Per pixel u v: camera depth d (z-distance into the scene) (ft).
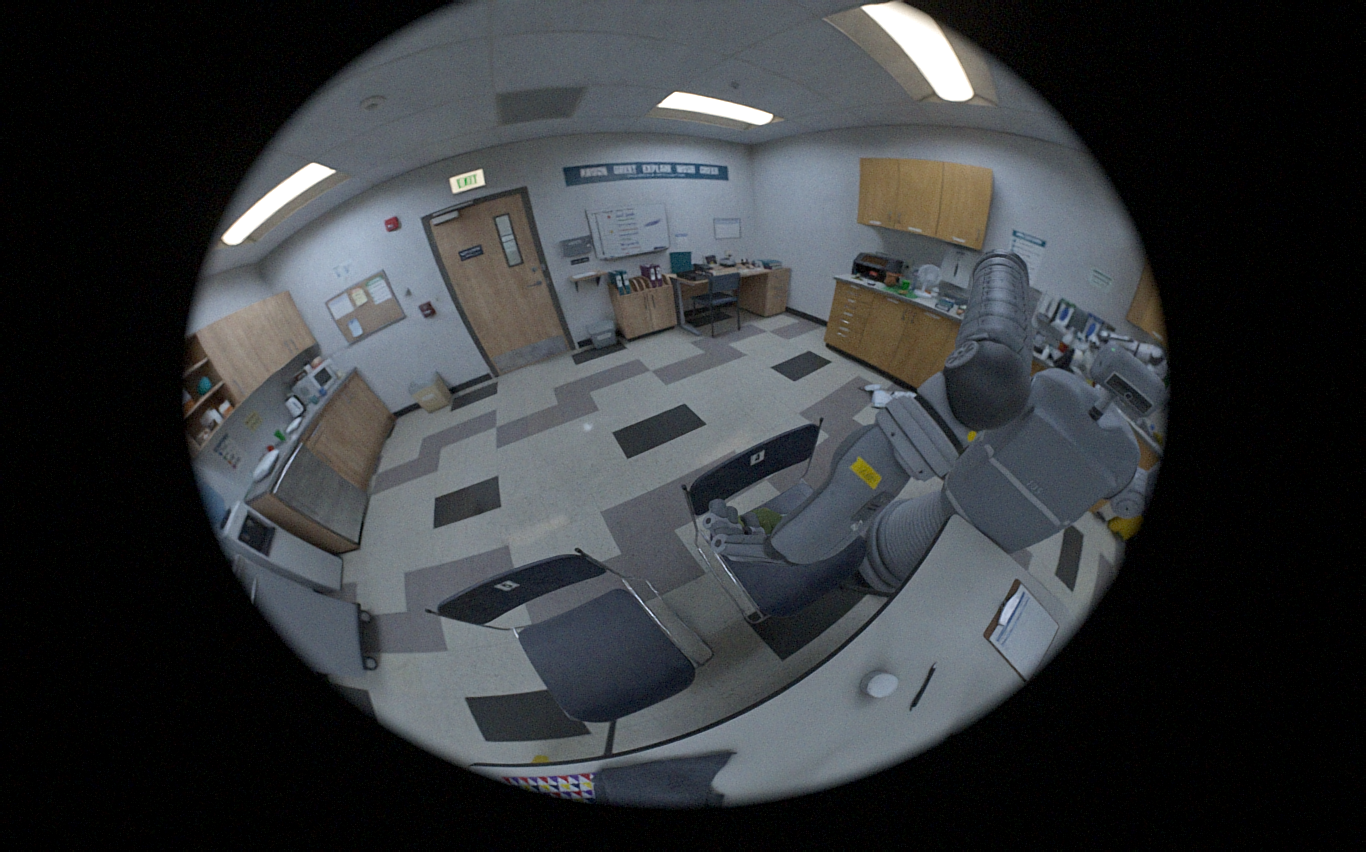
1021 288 0.417
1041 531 0.676
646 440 5.785
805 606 1.792
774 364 7.874
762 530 1.016
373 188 2.955
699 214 8.941
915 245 5.221
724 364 8.103
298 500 1.665
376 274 4.534
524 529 3.966
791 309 11.127
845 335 7.372
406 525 3.626
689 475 4.913
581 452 5.599
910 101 1.748
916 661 0.535
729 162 7.868
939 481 3.689
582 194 6.648
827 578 1.970
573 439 5.954
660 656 1.453
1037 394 0.966
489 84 1.534
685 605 2.822
